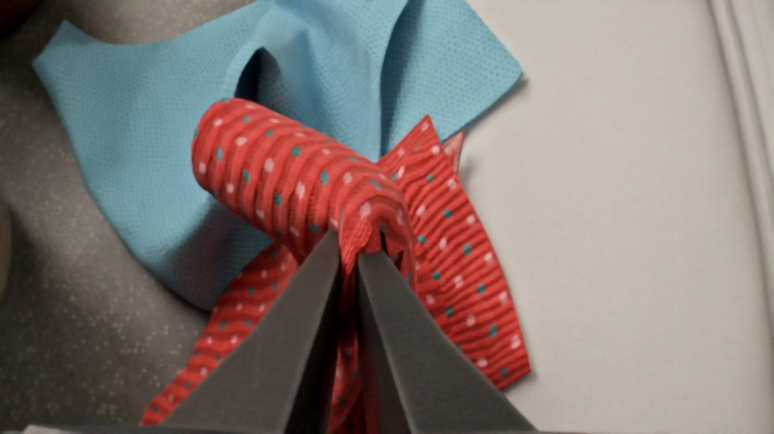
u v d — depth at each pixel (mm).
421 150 176
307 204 124
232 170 137
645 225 147
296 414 79
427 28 209
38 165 226
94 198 206
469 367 85
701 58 150
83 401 199
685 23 156
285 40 211
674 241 139
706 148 141
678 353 130
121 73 225
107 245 217
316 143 133
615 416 136
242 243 216
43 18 248
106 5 250
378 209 119
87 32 245
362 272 107
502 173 176
